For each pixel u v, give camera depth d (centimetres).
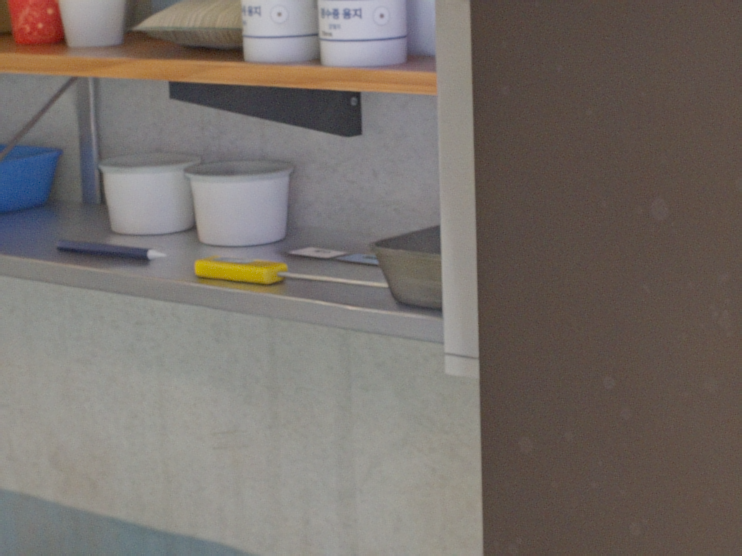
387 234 200.7
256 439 217.5
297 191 207.3
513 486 99.8
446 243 110.1
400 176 198.3
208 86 182.9
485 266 98.5
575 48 92.9
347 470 209.8
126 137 222.0
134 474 231.2
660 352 92.9
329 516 212.6
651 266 92.4
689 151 90.0
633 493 95.3
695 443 92.6
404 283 165.3
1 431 245.5
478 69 96.7
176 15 178.3
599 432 95.9
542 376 97.5
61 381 236.4
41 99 229.9
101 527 236.7
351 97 198.5
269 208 195.1
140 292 183.4
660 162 91.1
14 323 240.1
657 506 94.5
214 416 221.0
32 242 201.3
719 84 88.4
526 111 95.3
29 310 237.9
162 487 228.5
